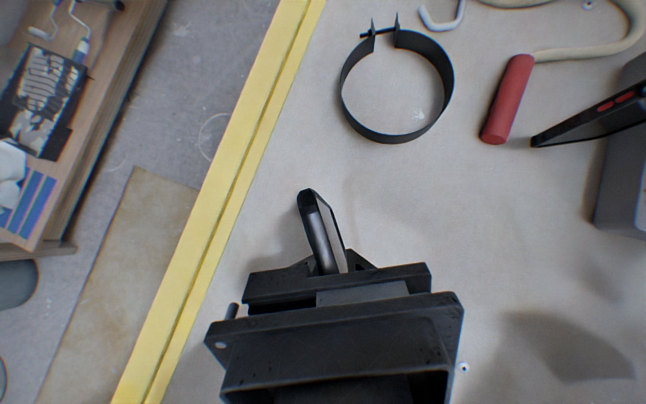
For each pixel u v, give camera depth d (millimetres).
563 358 268
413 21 323
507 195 290
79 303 1155
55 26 1072
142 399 309
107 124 1118
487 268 284
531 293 277
